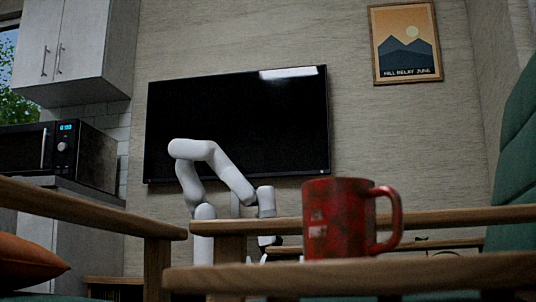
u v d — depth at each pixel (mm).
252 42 2684
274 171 2418
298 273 291
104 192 2474
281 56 2628
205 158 2169
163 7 2866
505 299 377
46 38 2592
